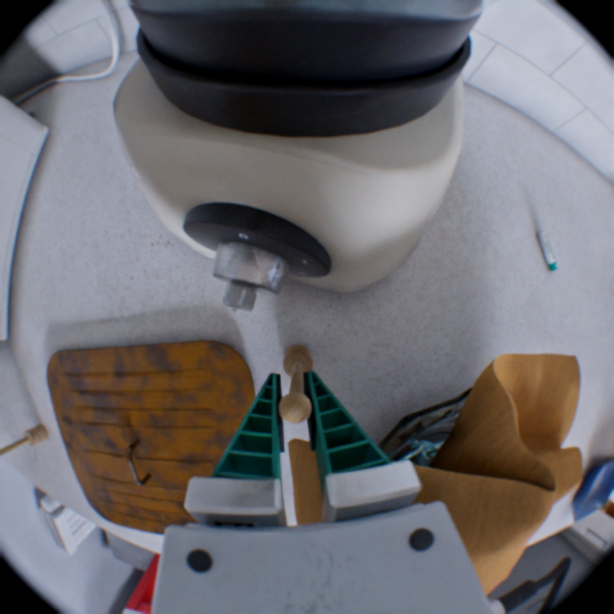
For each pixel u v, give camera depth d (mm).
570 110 159
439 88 51
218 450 189
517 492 54
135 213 198
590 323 211
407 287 204
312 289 202
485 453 82
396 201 72
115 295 198
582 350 211
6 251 170
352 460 84
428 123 65
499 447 76
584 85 113
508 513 53
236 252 108
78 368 185
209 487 61
